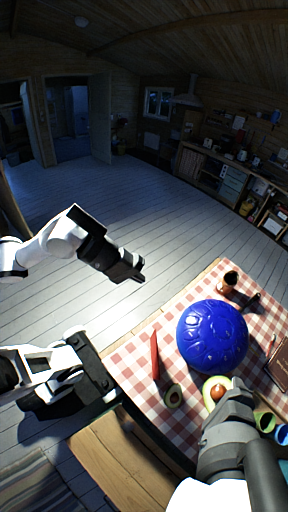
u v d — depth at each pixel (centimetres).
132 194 267.9
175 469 42.2
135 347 59.1
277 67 101.6
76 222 33.2
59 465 55.3
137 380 50.9
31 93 201.0
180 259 187.0
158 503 30.6
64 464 56.6
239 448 10.0
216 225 235.3
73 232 33.4
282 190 187.5
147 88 309.4
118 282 46.7
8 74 151.2
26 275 43.1
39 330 120.3
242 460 8.2
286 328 65.7
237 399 19.4
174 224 226.2
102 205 241.3
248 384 49.7
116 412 60.9
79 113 464.1
